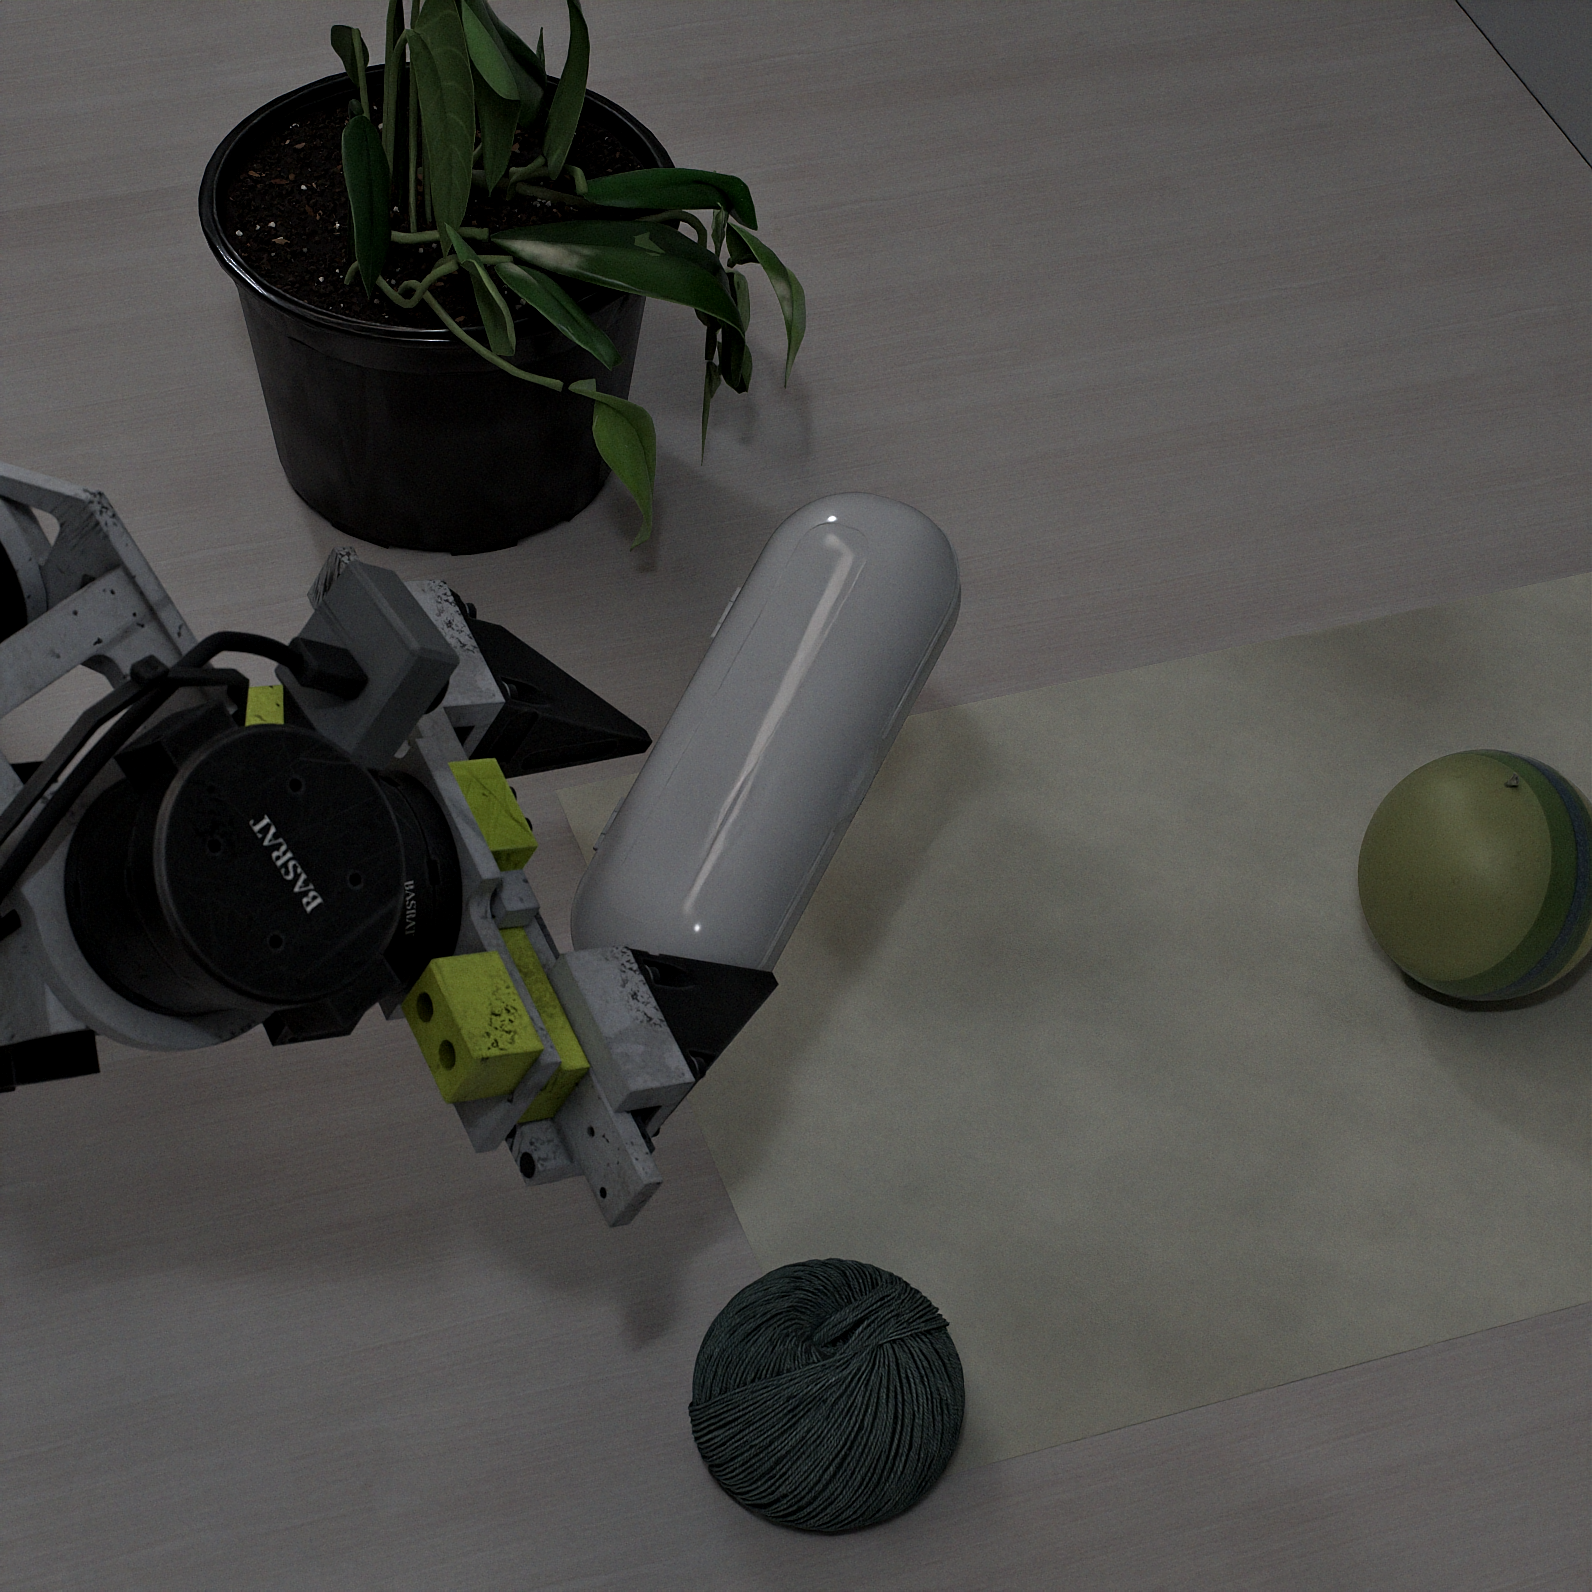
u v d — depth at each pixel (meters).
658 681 1.265
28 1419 1.035
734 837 0.979
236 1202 1.093
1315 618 1.304
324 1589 0.999
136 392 1.365
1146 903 1.199
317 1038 0.898
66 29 1.534
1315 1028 1.163
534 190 1.276
